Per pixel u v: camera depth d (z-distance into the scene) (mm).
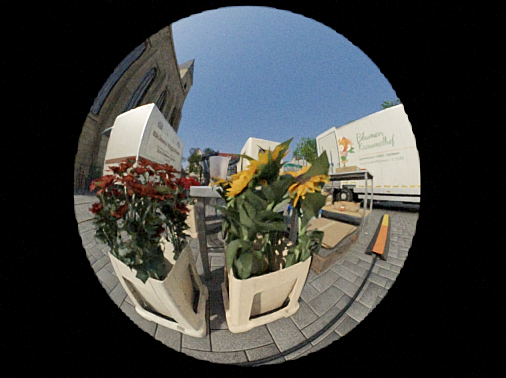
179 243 286
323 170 177
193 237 880
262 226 160
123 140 1281
